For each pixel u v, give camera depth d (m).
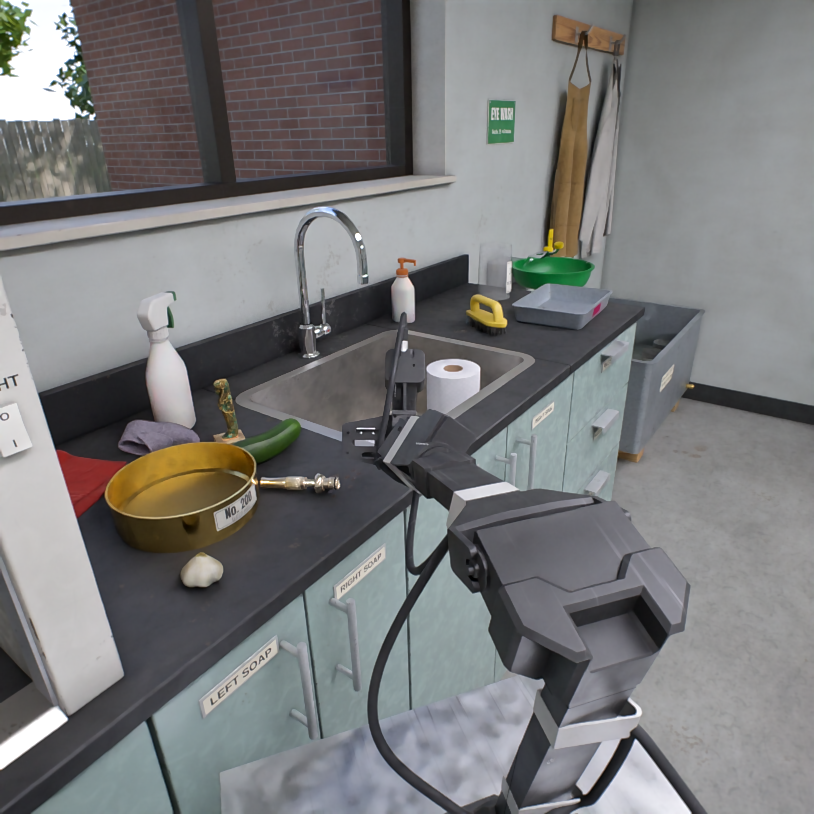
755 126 2.709
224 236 1.288
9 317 0.449
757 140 2.723
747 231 2.871
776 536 2.201
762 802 1.345
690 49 2.752
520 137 2.240
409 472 0.528
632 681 0.305
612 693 0.308
